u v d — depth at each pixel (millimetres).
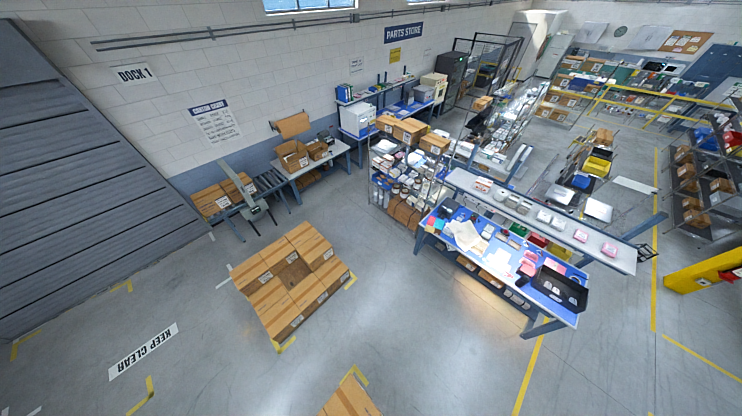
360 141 4504
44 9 1787
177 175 3084
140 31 2198
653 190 2097
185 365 2472
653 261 3377
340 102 4254
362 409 1788
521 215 2185
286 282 2805
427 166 2855
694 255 3450
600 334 2675
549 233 2041
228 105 3095
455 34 6352
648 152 5574
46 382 2370
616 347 2579
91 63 2085
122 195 2724
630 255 1857
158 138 2726
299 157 3683
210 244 3633
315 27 3408
